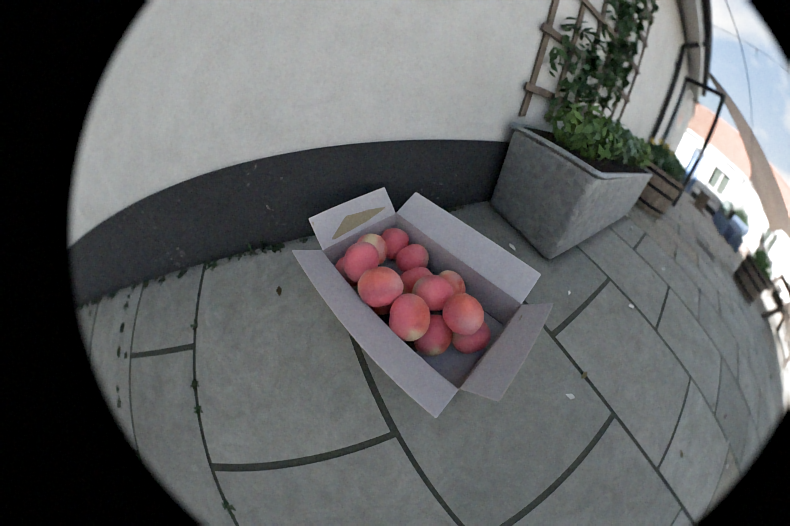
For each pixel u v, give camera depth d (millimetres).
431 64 484
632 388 405
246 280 449
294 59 312
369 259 434
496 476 256
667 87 1345
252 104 318
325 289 364
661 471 169
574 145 615
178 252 343
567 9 477
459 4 382
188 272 378
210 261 438
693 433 219
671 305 690
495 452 298
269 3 185
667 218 1687
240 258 489
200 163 301
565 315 588
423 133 622
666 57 970
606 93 914
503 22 463
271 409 260
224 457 125
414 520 168
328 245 483
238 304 393
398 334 367
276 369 326
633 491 157
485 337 433
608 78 773
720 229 3154
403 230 641
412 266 557
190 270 386
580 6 475
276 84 325
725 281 1067
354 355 407
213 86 227
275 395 286
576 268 760
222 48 187
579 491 206
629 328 574
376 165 604
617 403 375
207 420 162
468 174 819
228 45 192
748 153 1581
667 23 662
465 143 715
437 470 260
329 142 493
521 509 192
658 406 344
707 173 5002
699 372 407
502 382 287
